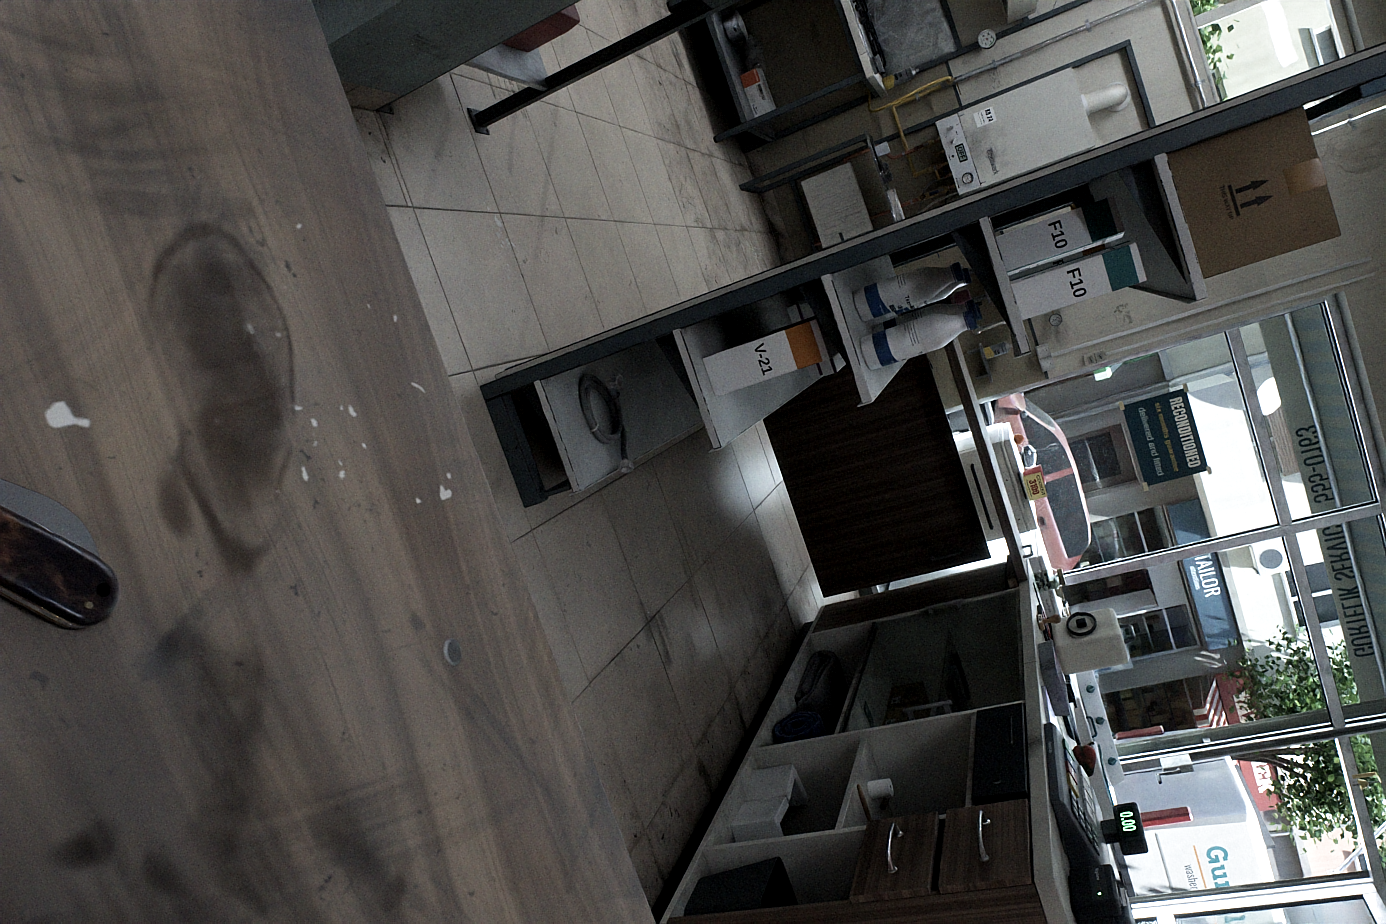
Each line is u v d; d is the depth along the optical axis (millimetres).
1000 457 4665
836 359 2958
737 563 3379
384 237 531
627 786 2251
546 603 2160
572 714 568
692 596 2929
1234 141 1608
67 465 321
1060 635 3360
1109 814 4871
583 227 2974
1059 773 2086
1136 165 1663
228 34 457
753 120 4757
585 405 2243
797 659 3357
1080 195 2714
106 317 351
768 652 3408
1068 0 4731
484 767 479
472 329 2204
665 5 4754
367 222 520
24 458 308
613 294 3041
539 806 511
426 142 2250
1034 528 4682
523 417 2304
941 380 5349
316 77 514
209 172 421
